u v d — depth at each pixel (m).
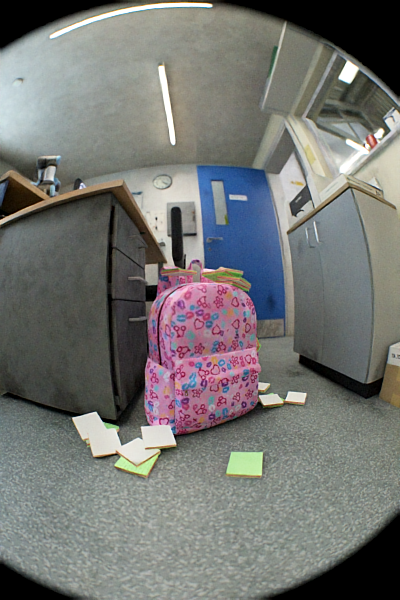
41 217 0.532
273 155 1.564
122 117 1.380
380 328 0.398
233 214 1.917
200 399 0.470
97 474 0.296
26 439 0.352
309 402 0.535
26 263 0.536
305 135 0.868
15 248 0.544
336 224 0.550
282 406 0.559
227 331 0.521
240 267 1.914
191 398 0.462
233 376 0.505
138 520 0.183
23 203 0.791
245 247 1.909
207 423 0.482
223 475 0.299
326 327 0.692
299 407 0.522
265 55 0.409
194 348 0.493
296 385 0.704
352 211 0.433
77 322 0.514
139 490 0.264
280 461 0.301
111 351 0.536
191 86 0.980
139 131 1.648
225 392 0.497
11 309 0.544
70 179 2.407
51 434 0.411
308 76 0.370
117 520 0.177
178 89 1.027
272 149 1.490
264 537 0.113
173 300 0.498
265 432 0.434
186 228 2.290
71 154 1.837
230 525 0.160
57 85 0.687
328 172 0.860
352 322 0.513
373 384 0.400
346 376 0.556
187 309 0.483
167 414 0.472
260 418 0.515
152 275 2.400
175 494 0.255
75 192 0.497
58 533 0.109
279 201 1.913
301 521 0.116
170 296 0.524
